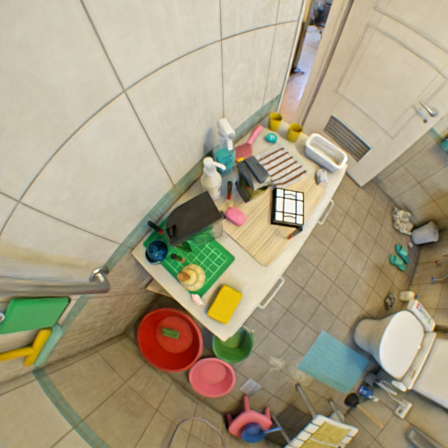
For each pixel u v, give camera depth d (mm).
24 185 176
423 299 915
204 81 339
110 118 242
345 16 527
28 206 199
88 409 435
